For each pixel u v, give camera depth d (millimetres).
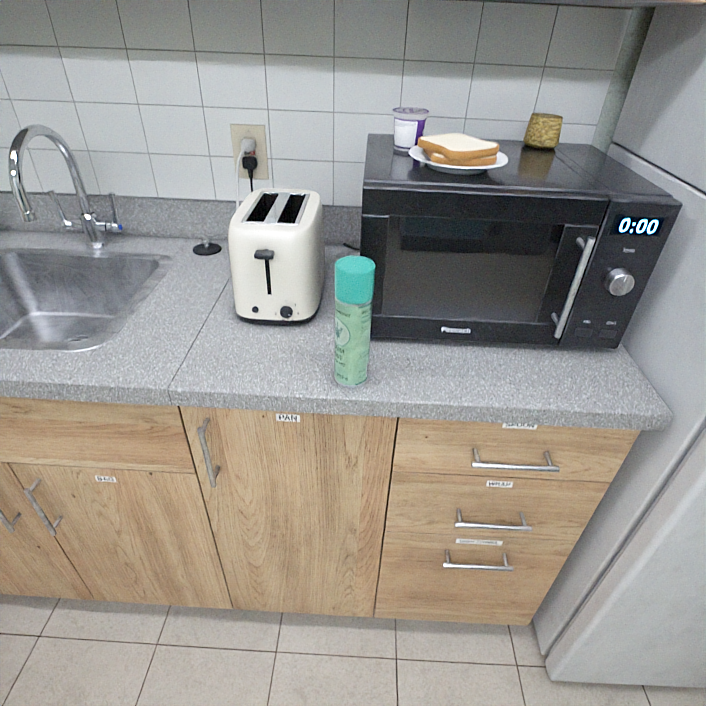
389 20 940
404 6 925
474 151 735
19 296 1171
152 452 872
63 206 1192
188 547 1067
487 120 1043
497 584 1112
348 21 944
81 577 1175
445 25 941
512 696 1192
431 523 972
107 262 1130
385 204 713
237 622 1315
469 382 787
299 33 959
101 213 1199
